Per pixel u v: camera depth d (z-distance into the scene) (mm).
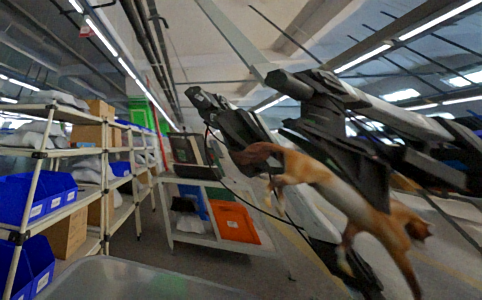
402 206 252
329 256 410
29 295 757
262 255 1519
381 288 370
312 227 440
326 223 436
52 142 1304
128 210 1854
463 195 1866
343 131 314
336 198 252
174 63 7135
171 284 400
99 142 1930
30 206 841
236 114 425
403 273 211
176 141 2397
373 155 275
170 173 2380
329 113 335
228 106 523
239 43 874
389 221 235
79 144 1491
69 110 1387
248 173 387
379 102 381
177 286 395
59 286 387
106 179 1616
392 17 4386
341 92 367
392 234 227
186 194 2363
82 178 1730
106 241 1330
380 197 246
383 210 238
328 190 258
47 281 846
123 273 424
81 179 1730
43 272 838
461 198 1807
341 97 384
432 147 355
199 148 2263
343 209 248
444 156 328
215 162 3060
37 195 1012
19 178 1104
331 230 425
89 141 1963
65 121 2061
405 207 252
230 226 1736
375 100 383
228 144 397
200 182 1962
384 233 229
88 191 1426
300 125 319
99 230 1402
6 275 813
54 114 1716
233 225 1737
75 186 1262
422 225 242
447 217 1975
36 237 999
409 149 273
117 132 2445
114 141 2254
